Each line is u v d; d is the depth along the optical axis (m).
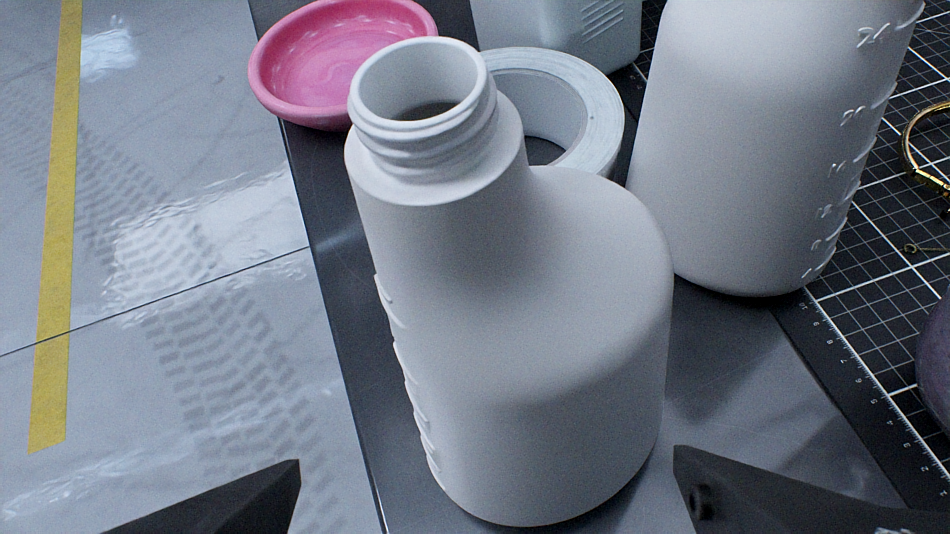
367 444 0.284
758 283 0.276
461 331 0.144
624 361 0.160
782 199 0.236
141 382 1.224
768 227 0.249
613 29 0.365
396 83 0.125
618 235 0.161
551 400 0.159
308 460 1.093
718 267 0.276
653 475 0.261
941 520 0.084
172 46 1.869
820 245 0.262
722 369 0.283
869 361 0.274
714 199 0.248
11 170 1.635
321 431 1.121
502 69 0.346
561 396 0.158
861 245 0.308
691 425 0.271
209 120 1.652
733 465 0.114
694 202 0.256
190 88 1.741
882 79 0.202
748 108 0.211
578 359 0.153
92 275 1.396
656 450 0.266
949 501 0.240
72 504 1.100
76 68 1.864
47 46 1.953
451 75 0.125
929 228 0.308
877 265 0.300
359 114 0.110
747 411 0.271
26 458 1.161
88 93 1.786
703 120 0.226
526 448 0.181
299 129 0.411
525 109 0.363
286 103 0.380
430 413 0.186
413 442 0.281
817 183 0.230
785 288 0.279
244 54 1.801
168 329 1.288
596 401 0.167
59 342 1.302
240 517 0.098
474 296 0.138
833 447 0.259
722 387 0.278
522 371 0.151
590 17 0.348
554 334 0.148
